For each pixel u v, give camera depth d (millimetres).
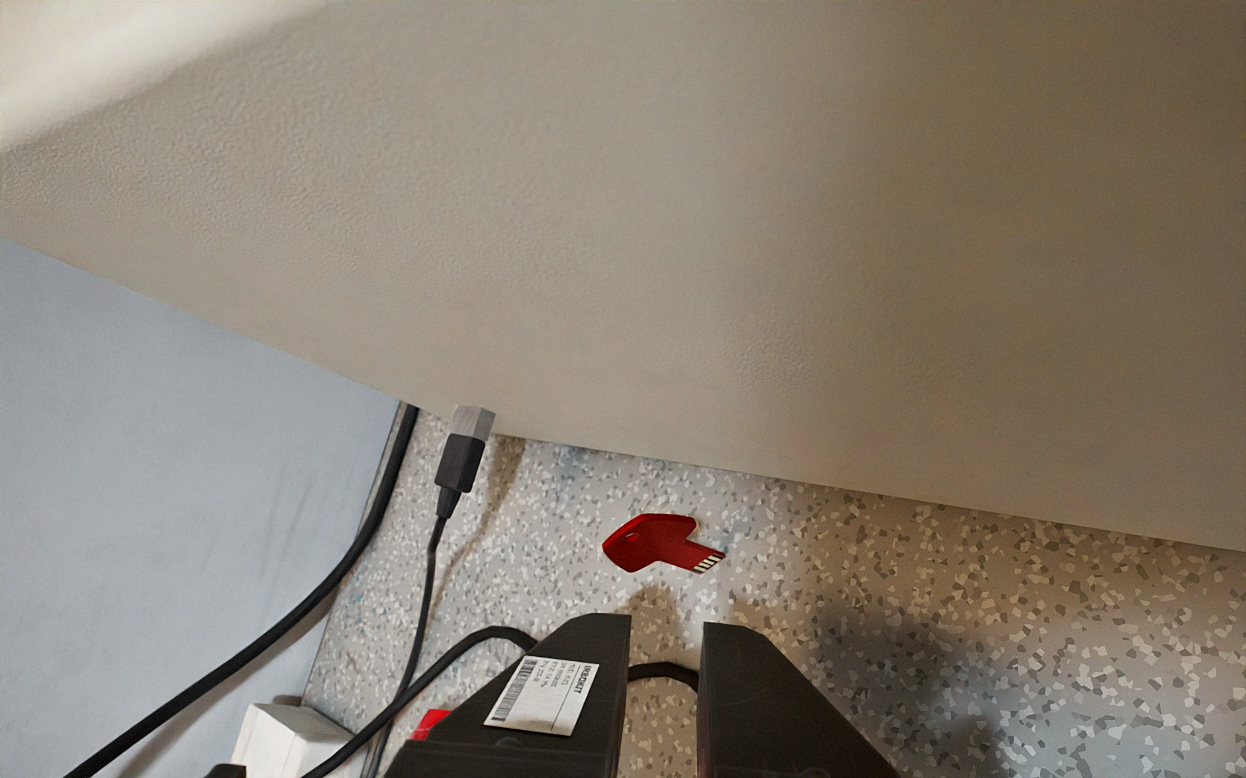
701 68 81
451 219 140
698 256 126
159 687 404
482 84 95
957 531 268
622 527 279
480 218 136
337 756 358
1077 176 81
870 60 73
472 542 408
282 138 127
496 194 124
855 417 190
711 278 133
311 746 382
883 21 68
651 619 330
